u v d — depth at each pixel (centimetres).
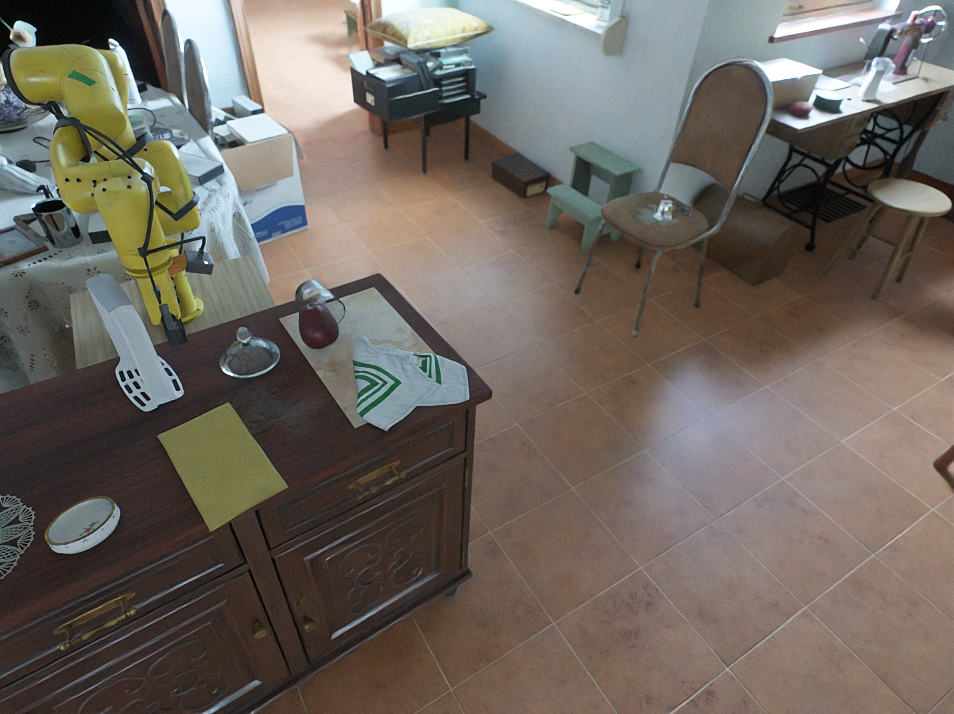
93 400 113.5
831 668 166.9
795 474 215.1
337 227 325.4
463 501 146.3
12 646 91.1
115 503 94.3
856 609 179.5
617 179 298.6
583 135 330.8
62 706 104.9
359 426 111.4
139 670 111.1
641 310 259.2
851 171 388.6
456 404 116.5
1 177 184.2
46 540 88.7
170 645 112.1
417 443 120.5
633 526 196.4
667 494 206.3
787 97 264.0
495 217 340.8
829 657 169.0
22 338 166.5
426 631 168.9
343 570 131.5
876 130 376.3
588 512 199.6
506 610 174.2
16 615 84.8
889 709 160.2
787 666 166.6
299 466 104.2
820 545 194.6
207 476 101.6
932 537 198.9
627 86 293.5
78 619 95.3
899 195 277.5
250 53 344.1
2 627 84.6
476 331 266.0
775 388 247.2
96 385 116.3
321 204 342.9
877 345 270.3
